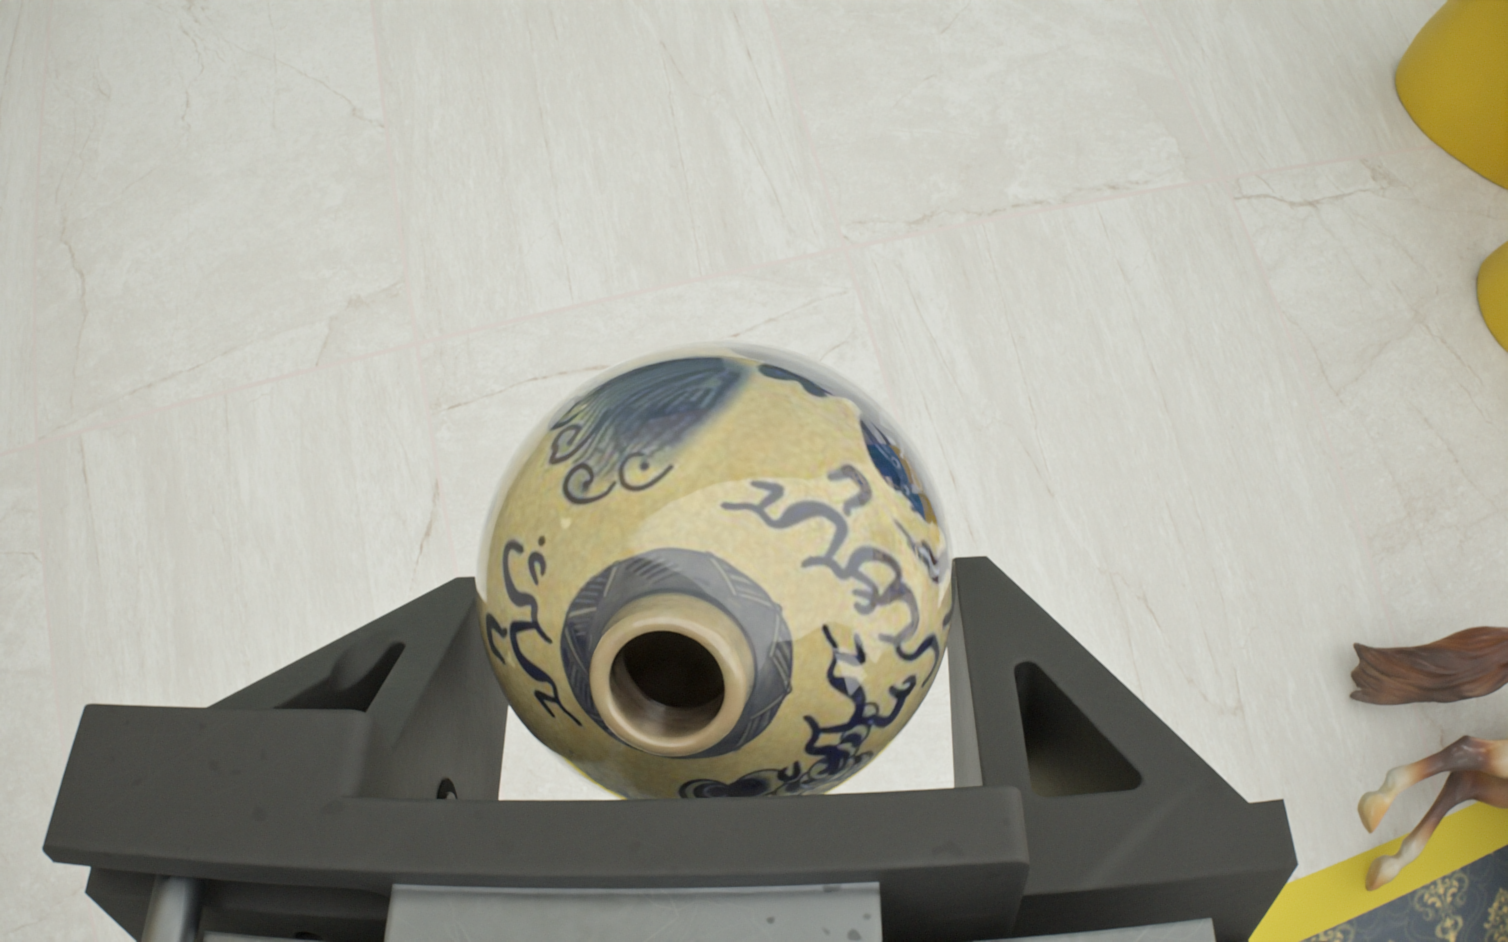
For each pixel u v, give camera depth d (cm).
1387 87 53.9
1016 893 10.1
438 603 14.8
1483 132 50.1
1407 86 52.6
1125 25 54.3
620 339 49.1
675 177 51.3
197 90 52.8
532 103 52.4
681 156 51.6
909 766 44.2
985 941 9.9
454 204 50.9
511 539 12.9
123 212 50.8
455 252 50.2
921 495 13.3
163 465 47.2
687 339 49.1
